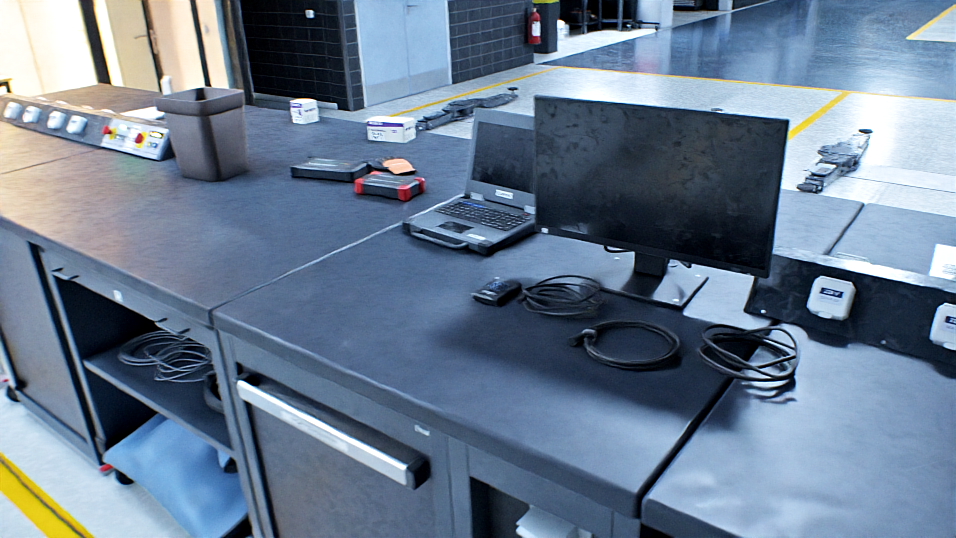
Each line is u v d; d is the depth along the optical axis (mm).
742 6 17289
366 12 8014
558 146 1618
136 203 2333
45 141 3192
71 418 2648
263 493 1821
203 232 2067
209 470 2209
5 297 2624
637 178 1538
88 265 1960
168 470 2212
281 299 1655
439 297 1633
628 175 1547
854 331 1400
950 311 1300
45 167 2790
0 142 3219
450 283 1697
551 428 1185
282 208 2227
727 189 1435
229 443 1936
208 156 2460
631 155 1526
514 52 10357
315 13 7976
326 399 1473
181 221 2159
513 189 2045
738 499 1018
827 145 5718
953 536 934
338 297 1653
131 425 2568
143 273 1820
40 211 2302
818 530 957
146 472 2278
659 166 1499
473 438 1209
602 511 1103
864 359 1330
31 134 3336
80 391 2485
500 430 1185
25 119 3440
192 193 2403
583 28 13591
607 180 1580
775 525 970
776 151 1354
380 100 8491
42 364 2632
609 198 1593
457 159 2640
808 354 1355
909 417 1168
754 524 973
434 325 1516
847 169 5496
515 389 1291
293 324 1544
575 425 1189
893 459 1078
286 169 2614
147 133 2876
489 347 1426
